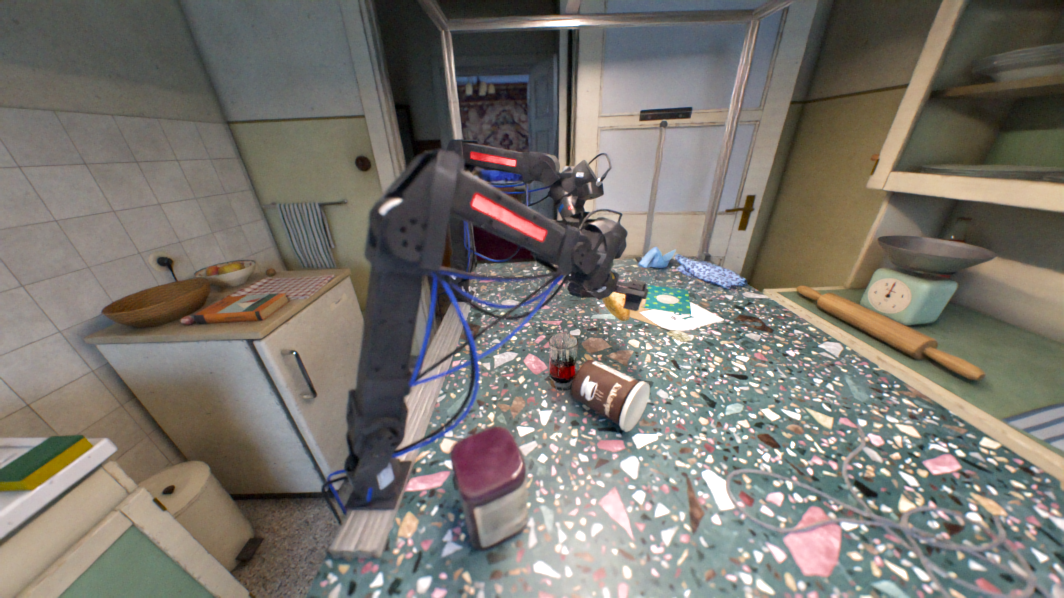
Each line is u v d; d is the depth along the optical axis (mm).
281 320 998
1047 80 594
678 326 830
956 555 350
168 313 962
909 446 481
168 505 922
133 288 1070
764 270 1747
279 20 1285
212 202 1363
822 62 1349
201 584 773
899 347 712
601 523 403
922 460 459
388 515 402
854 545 366
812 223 1437
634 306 590
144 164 1114
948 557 348
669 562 361
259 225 1606
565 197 740
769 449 490
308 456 1174
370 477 380
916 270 775
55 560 541
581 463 482
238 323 965
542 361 719
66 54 922
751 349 730
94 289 969
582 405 592
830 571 345
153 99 1152
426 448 517
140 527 654
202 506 984
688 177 1459
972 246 770
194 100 1302
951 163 866
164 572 697
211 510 1012
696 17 960
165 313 955
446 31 974
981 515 386
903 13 1045
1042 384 606
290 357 1038
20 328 816
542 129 2926
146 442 1086
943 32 713
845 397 582
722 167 1152
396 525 409
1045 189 576
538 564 365
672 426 539
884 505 405
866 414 543
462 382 663
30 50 849
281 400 1057
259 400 1034
